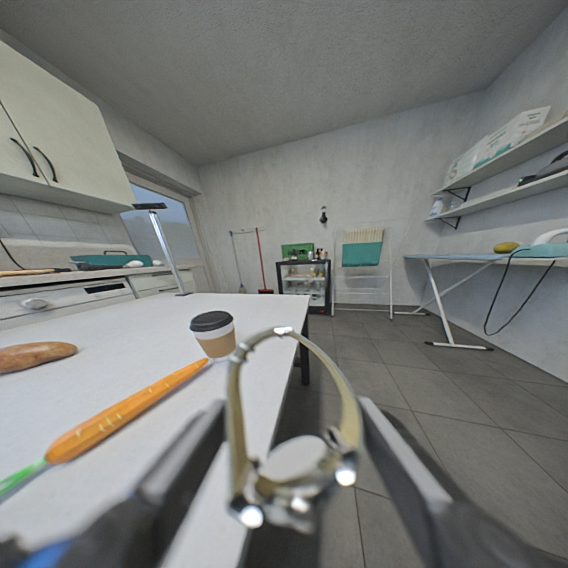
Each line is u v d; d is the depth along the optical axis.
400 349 1.040
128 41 0.787
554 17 0.780
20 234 0.776
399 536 0.358
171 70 0.914
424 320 1.451
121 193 0.928
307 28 0.774
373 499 0.413
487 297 1.088
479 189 1.155
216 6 0.693
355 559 0.334
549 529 0.357
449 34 0.822
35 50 0.802
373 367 0.890
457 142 1.254
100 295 0.688
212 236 2.149
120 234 1.160
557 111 0.774
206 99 1.088
